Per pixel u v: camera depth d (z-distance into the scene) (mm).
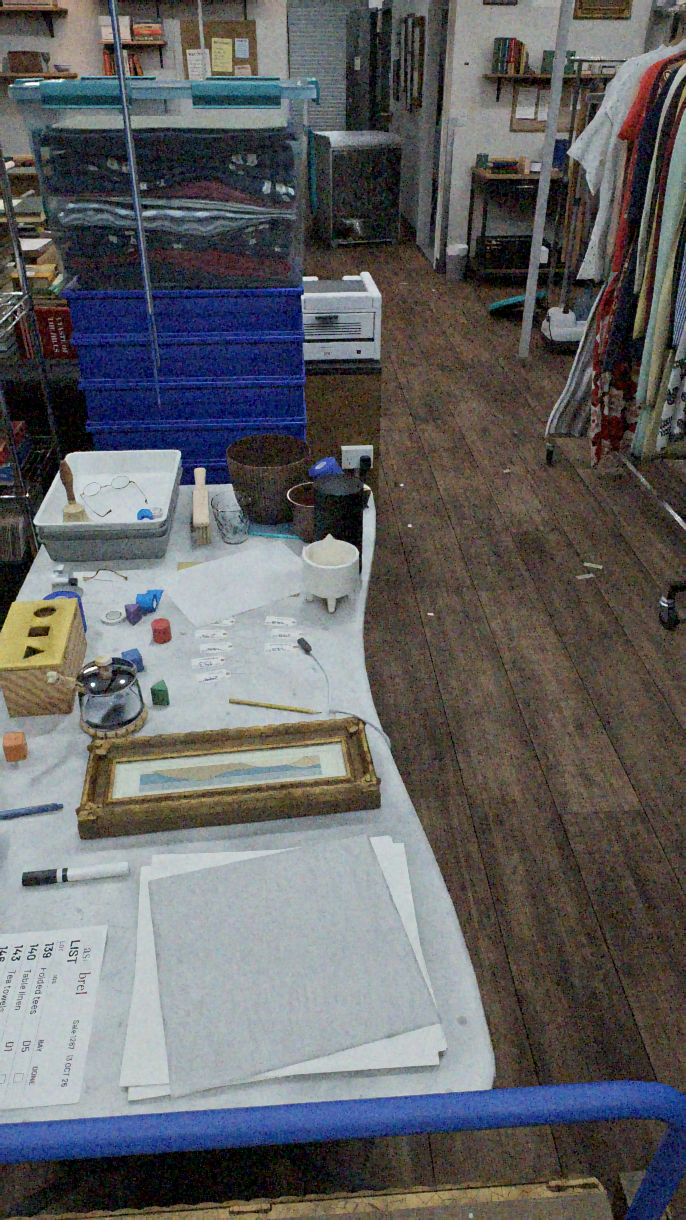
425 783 2244
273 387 2294
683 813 2159
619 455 3675
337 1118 589
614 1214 866
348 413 2981
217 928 1021
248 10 6194
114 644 1523
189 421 2323
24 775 1248
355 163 7920
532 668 2663
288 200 2051
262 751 1256
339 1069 883
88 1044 910
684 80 2542
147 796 1164
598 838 2089
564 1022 1693
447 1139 1510
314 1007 938
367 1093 869
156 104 6489
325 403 2954
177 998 946
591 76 6379
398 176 8138
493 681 2608
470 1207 734
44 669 1310
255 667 1467
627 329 3068
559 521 3494
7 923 1037
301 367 2283
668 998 1737
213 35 6257
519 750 2351
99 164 1980
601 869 2010
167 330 2188
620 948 1833
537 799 2198
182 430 2345
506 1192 745
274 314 2184
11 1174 1460
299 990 955
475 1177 1459
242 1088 873
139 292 2119
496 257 6755
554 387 4882
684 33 6466
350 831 1161
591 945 1839
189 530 1884
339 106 15280
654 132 2723
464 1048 909
